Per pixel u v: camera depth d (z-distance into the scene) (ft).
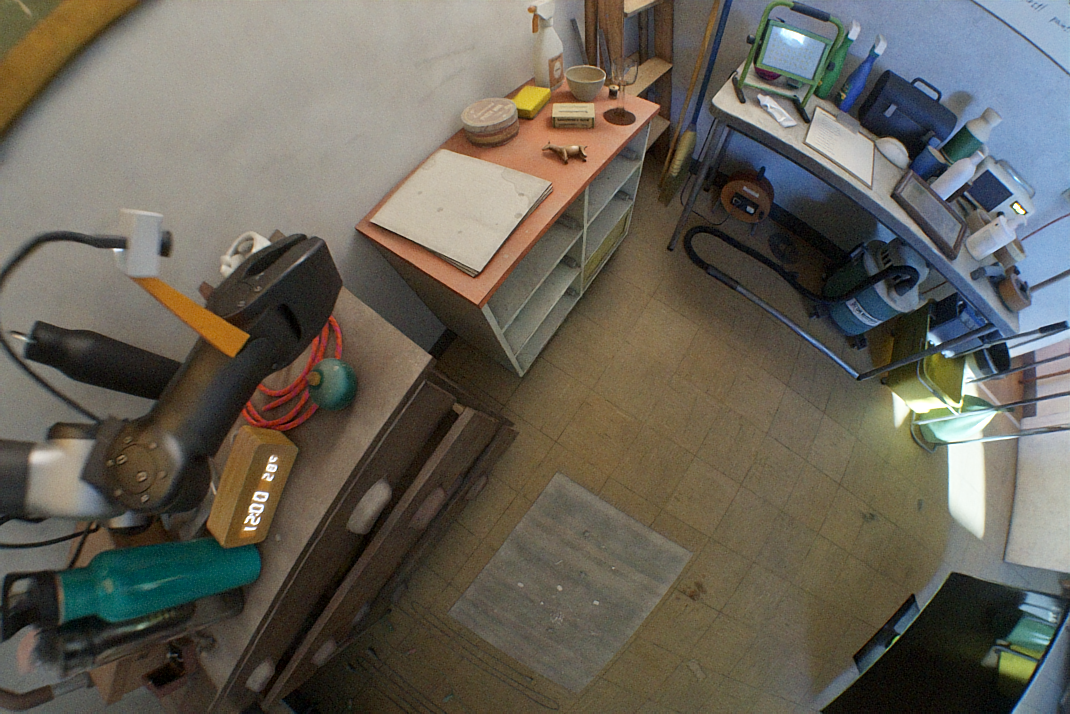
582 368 4.125
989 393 3.324
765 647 2.804
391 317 3.025
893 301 2.777
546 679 2.949
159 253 0.379
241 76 0.870
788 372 3.901
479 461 2.741
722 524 3.418
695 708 2.625
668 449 3.758
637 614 3.154
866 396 3.672
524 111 2.186
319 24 0.981
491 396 4.095
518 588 3.356
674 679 2.815
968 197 1.811
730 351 4.053
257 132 1.112
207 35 0.635
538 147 2.148
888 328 3.940
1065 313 1.535
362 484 1.203
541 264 2.563
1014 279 1.361
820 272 4.316
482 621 3.234
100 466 0.359
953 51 1.168
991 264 1.548
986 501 2.775
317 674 2.943
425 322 3.586
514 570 3.429
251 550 0.947
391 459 1.329
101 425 0.385
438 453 1.599
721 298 4.283
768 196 4.020
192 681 0.749
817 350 3.952
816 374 3.852
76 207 0.546
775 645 2.791
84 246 0.633
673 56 3.333
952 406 2.813
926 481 3.131
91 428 0.374
